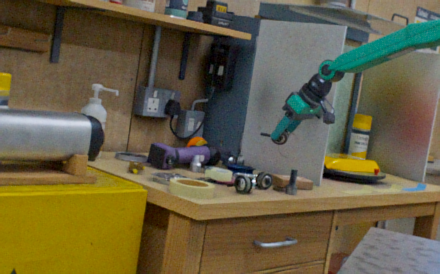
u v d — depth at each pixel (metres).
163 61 2.109
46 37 1.776
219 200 1.506
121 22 1.967
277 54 2.051
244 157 2.129
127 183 1.542
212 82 2.163
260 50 2.099
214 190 1.622
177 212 1.480
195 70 2.216
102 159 1.831
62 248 1.374
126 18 1.927
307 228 1.802
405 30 1.544
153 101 2.058
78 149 1.453
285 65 2.029
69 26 1.843
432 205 2.334
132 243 1.509
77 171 1.443
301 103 1.688
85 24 1.879
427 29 1.510
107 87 1.971
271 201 1.611
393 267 1.424
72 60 1.869
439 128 3.582
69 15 1.837
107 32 1.937
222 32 1.969
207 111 2.165
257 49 2.108
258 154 2.090
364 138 2.470
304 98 1.706
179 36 2.139
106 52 1.947
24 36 1.730
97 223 1.428
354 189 1.999
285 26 2.034
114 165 1.762
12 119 1.332
